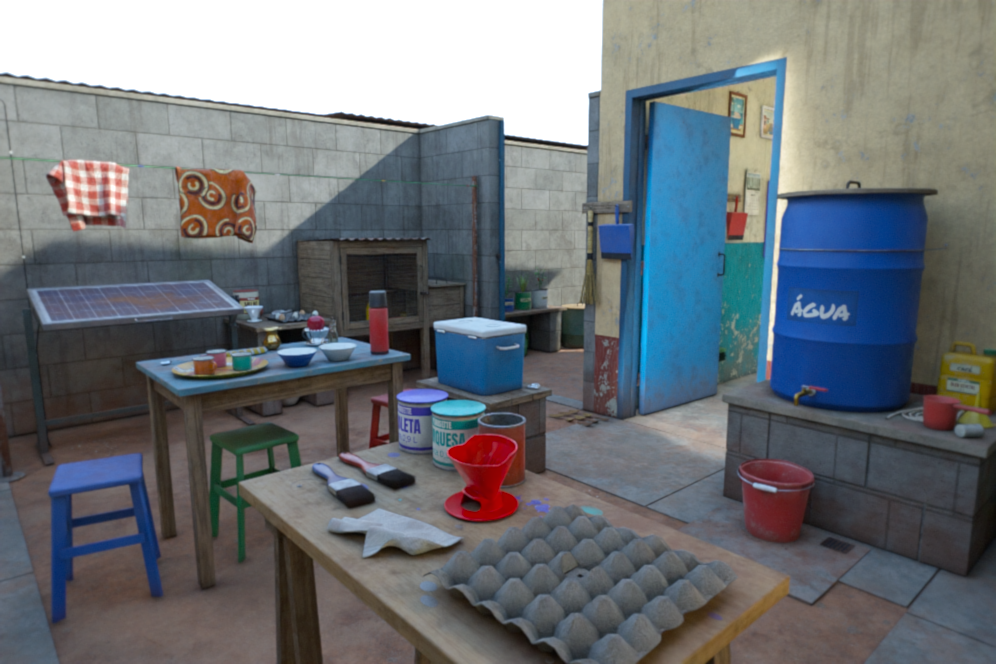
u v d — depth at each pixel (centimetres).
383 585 85.6
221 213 373.7
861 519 251.3
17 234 378.0
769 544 250.3
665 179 409.3
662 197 409.6
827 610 208.5
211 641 193.6
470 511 106.6
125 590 221.4
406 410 135.4
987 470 229.2
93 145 397.9
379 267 540.8
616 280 409.7
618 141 396.7
